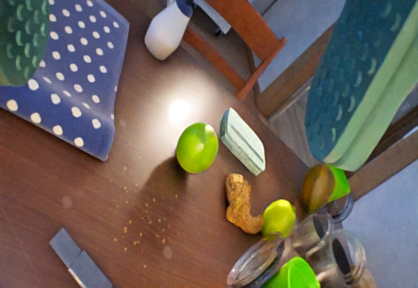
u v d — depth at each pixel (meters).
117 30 0.406
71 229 0.242
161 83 0.445
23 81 0.065
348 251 0.740
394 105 0.056
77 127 0.270
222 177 0.454
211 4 0.920
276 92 2.675
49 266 0.214
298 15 2.854
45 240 0.221
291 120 3.479
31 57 0.067
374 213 1.569
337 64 0.068
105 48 0.370
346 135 0.062
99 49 0.360
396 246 1.405
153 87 0.425
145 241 0.296
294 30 2.814
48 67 0.289
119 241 0.273
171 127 0.415
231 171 0.481
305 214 0.628
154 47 0.449
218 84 0.592
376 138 0.062
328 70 0.072
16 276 0.193
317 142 0.073
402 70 0.050
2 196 0.209
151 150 0.364
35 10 0.065
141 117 0.377
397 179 1.531
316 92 0.078
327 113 0.070
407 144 1.542
